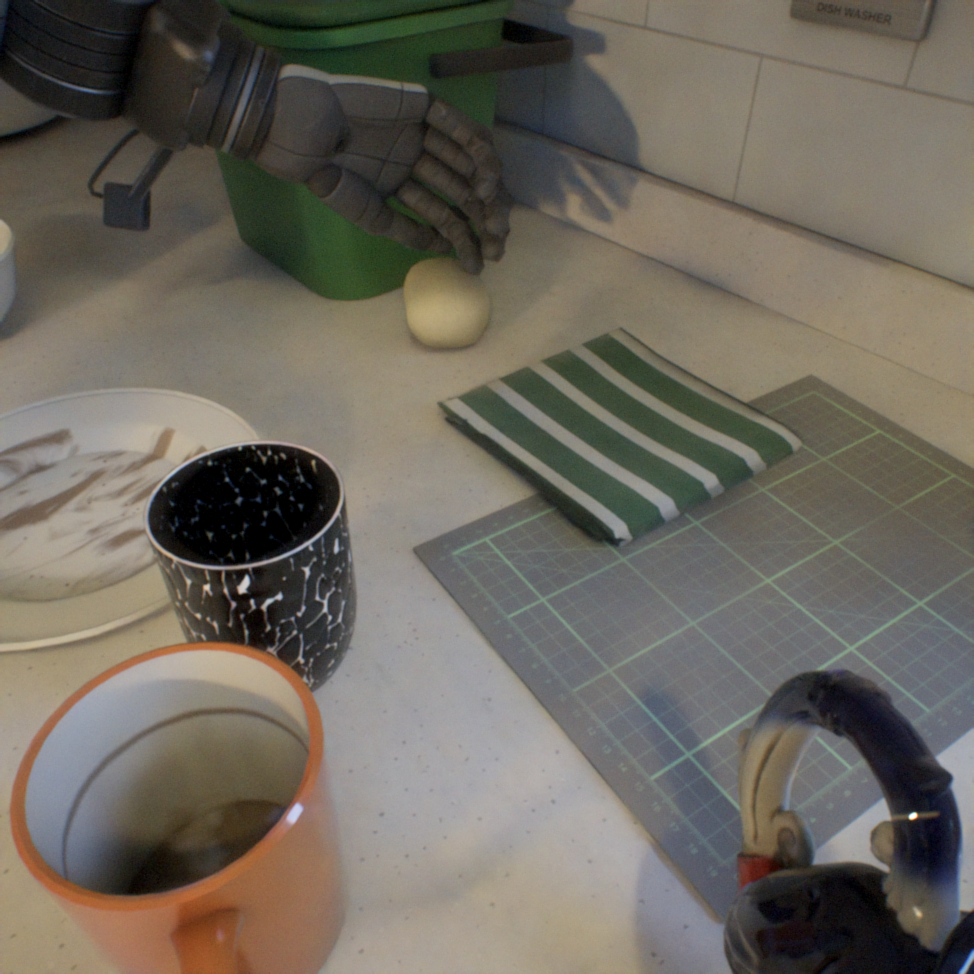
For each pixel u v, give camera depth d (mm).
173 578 301
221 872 214
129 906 207
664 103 636
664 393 530
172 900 208
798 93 557
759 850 261
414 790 335
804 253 590
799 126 566
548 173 740
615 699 365
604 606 405
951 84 488
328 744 351
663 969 286
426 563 427
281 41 504
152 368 568
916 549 436
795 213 595
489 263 689
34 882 307
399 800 332
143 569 419
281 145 466
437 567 425
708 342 596
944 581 419
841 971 192
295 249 634
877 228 556
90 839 270
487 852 316
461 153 519
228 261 690
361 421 523
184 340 595
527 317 622
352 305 635
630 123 667
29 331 604
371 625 399
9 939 292
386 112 480
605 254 702
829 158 560
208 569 288
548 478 460
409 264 644
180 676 274
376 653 387
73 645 390
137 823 295
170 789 302
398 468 488
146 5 416
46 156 872
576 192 725
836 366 573
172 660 268
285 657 323
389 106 479
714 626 396
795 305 613
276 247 660
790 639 391
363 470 487
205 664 272
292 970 264
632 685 371
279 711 277
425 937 293
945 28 478
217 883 212
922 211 530
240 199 671
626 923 297
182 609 313
